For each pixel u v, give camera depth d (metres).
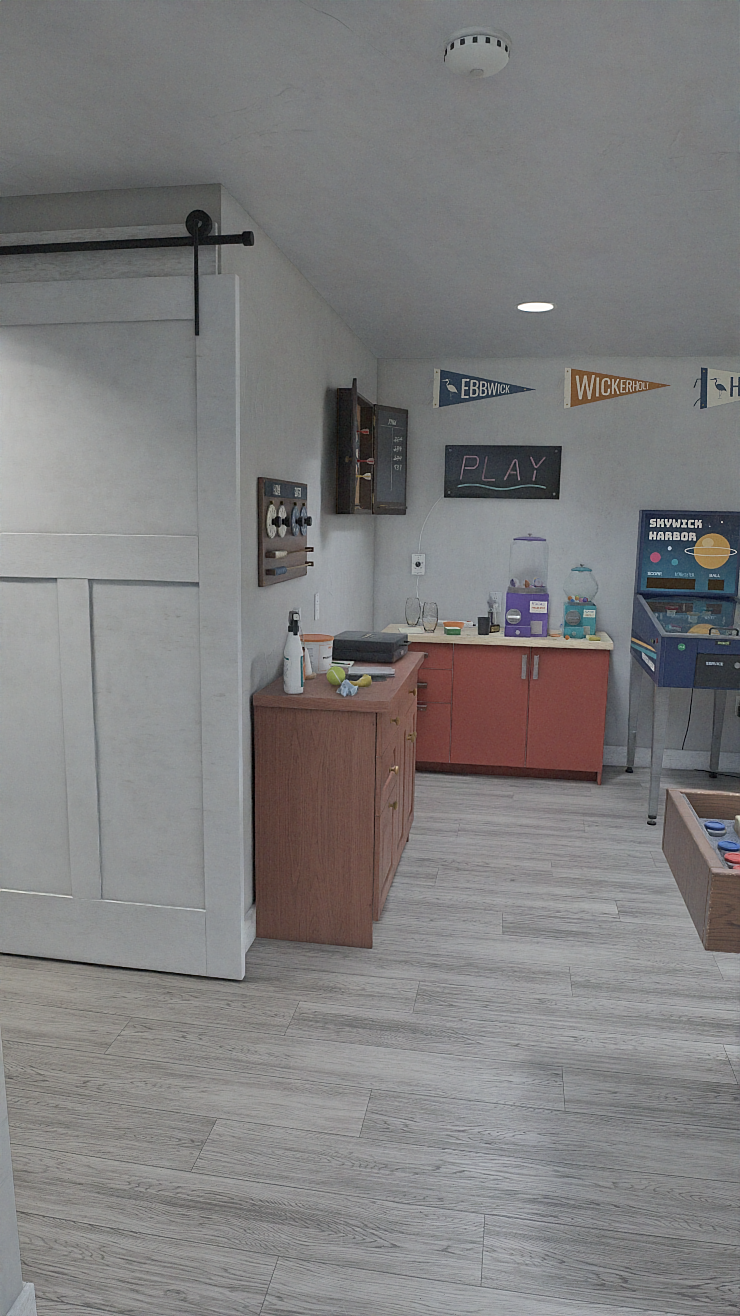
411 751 3.676
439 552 5.121
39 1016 2.478
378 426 4.527
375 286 3.417
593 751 4.713
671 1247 1.707
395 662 3.484
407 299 3.616
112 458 2.480
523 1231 1.748
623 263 3.030
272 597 3.055
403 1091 2.186
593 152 2.105
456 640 4.712
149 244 2.361
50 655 2.615
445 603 5.165
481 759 4.823
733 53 1.624
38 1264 1.641
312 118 1.952
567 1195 1.845
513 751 4.786
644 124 1.942
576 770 4.831
